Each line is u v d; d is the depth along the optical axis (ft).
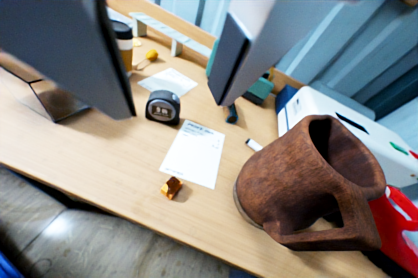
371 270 0.904
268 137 1.403
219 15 1.886
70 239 2.529
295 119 1.227
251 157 0.776
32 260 2.256
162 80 1.372
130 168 0.782
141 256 2.706
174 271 2.735
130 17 1.957
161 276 2.635
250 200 0.680
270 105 1.853
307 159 0.472
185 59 1.824
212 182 0.895
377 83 1.932
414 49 1.636
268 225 0.633
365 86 1.970
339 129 0.637
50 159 0.682
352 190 0.409
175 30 1.732
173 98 0.936
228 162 1.041
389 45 1.634
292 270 0.747
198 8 1.903
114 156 0.792
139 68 1.370
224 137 1.188
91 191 0.661
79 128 0.820
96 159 0.751
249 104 1.678
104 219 2.848
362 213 0.371
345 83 1.989
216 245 0.699
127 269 2.543
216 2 1.846
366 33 1.658
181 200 0.771
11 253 2.229
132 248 2.731
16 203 2.572
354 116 1.285
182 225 0.702
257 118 1.549
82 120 0.855
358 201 0.391
